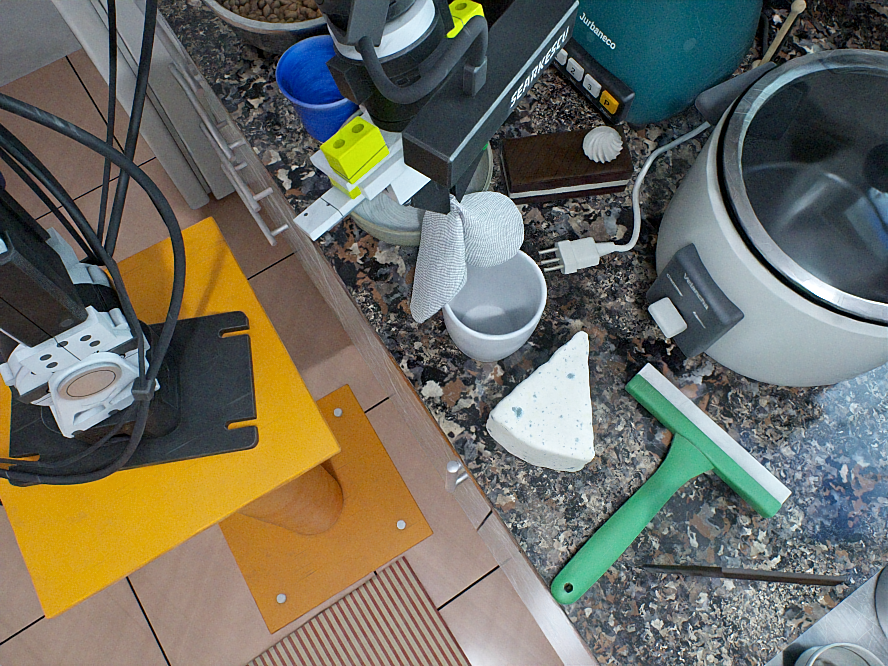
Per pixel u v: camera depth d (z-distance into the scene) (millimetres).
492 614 1394
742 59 702
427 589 1410
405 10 360
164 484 589
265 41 680
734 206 482
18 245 349
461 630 1383
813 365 539
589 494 591
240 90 731
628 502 577
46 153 1757
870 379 626
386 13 333
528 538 578
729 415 614
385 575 1408
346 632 1372
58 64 1851
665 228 611
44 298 375
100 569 566
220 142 993
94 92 1821
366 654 1362
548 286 656
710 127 716
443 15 387
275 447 600
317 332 1596
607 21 639
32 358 412
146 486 588
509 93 348
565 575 556
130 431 563
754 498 574
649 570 561
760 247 471
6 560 1427
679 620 557
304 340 1589
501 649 1372
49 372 434
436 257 527
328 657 1358
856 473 597
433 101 340
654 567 539
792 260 464
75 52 1864
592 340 638
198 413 599
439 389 622
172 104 1346
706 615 559
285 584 1400
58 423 519
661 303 579
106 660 1364
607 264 664
